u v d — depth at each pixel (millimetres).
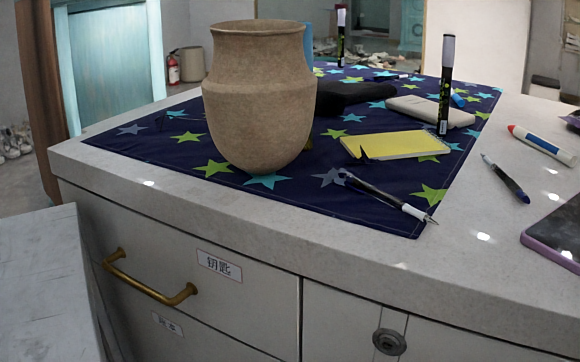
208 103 420
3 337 318
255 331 460
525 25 3106
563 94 4570
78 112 1337
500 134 604
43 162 1933
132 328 635
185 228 451
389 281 339
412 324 345
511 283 302
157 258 508
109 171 496
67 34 1220
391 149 523
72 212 528
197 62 4795
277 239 386
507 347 303
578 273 300
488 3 3206
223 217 412
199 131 610
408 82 879
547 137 599
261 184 458
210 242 444
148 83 1485
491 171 486
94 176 518
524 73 3534
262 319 445
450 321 321
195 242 454
